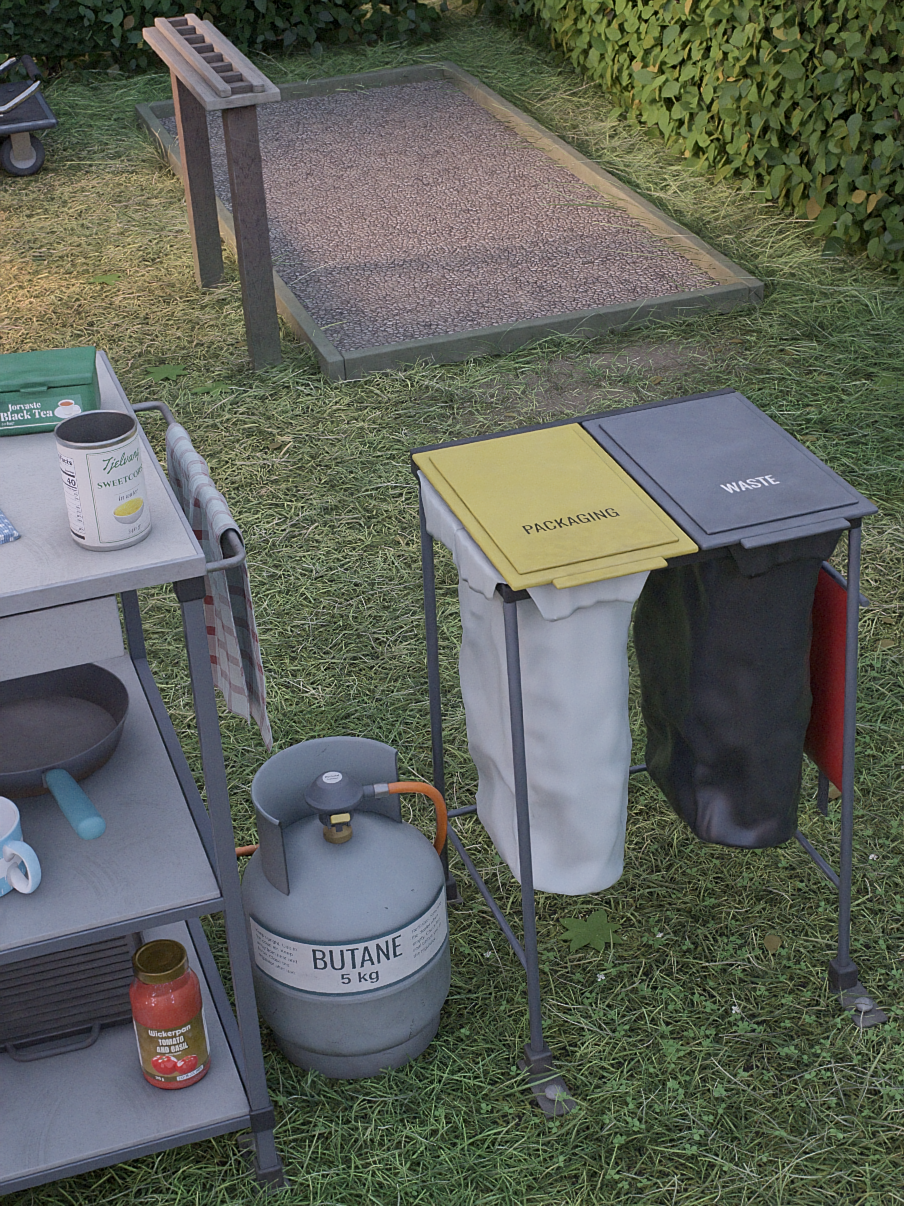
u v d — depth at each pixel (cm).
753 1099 227.1
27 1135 211.3
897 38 412.4
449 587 333.8
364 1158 222.2
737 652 220.3
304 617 328.8
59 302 461.6
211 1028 224.5
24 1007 228.1
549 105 579.5
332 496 367.2
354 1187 215.9
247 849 271.9
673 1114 224.0
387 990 225.8
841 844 233.5
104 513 178.7
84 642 179.8
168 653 318.7
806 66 449.5
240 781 286.9
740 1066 231.8
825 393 394.6
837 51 436.5
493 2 639.5
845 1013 235.2
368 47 640.6
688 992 243.5
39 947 194.2
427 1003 231.1
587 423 232.8
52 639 178.6
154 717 229.3
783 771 229.5
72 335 445.1
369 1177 218.1
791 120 450.7
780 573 215.9
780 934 252.0
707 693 225.5
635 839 270.3
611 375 409.4
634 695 302.8
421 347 415.6
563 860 227.5
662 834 270.4
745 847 233.8
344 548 349.5
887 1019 236.9
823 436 379.0
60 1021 225.9
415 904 224.5
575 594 205.7
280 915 223.1
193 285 468.9
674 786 238.8
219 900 198.7
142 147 566.2
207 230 457.9
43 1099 215.9
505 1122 226.0
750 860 265.7
